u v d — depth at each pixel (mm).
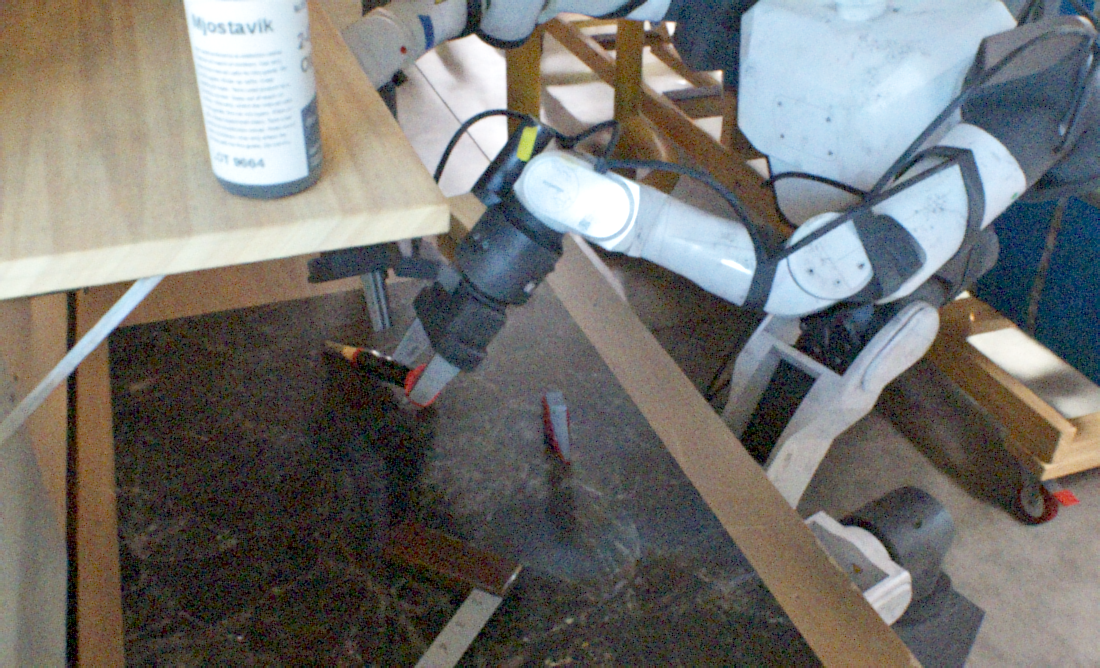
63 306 1247
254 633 859
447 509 984
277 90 444
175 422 1084
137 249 437
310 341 1212
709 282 1013
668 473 1031
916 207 982
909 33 1080
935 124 880
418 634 861
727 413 1423
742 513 987
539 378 1159
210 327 1232
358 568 920
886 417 2607
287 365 1172
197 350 1193
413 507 985
